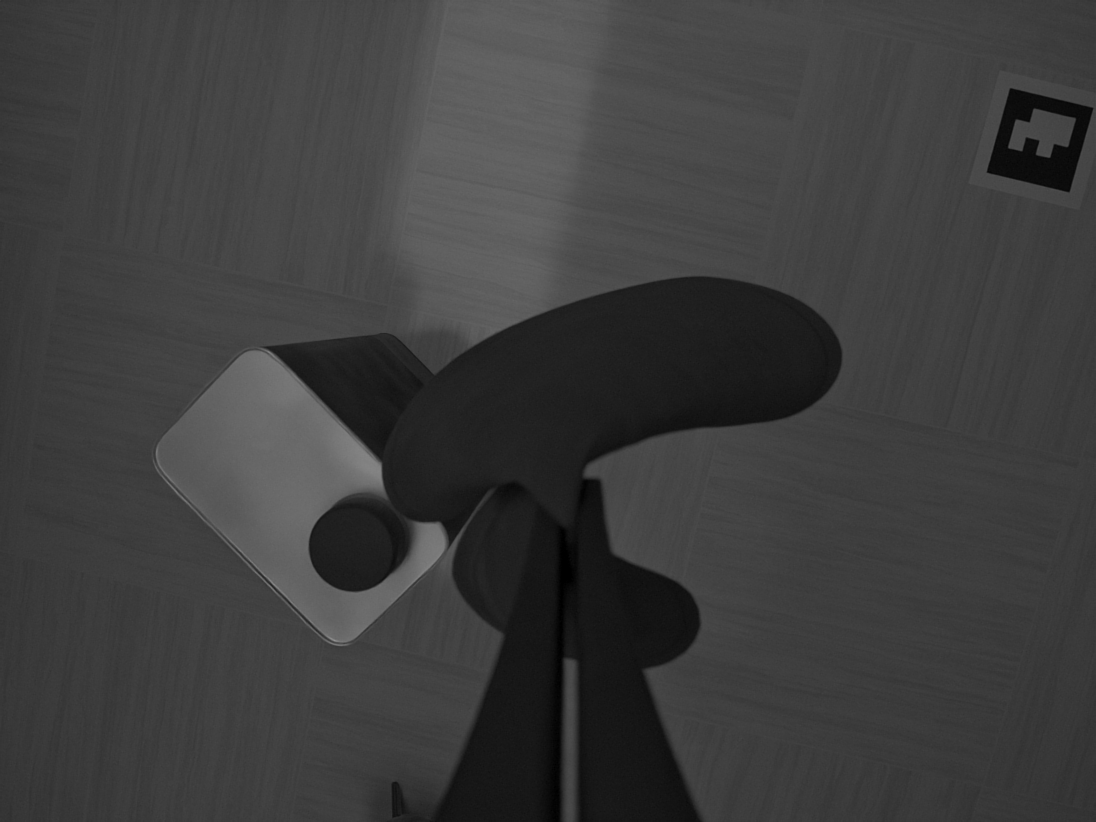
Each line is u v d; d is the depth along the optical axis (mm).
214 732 550
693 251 498
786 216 492
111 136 514
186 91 508
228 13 502
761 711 523
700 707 526
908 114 481
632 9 486
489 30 492
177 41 505
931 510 504
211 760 552
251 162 510
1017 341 490
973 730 516
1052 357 490
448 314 511
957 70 477
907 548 507
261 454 331
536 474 131
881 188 487
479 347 224
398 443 215
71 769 560
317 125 505
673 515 514
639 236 499
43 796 564
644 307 194
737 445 507
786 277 495
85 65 511
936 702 515
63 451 537
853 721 520
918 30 476
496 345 207
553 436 135
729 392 173
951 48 476
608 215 499
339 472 329
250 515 334
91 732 556
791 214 492
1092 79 472
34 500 542
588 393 144
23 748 561
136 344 526
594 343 168
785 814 529
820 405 502
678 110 490
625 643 107
